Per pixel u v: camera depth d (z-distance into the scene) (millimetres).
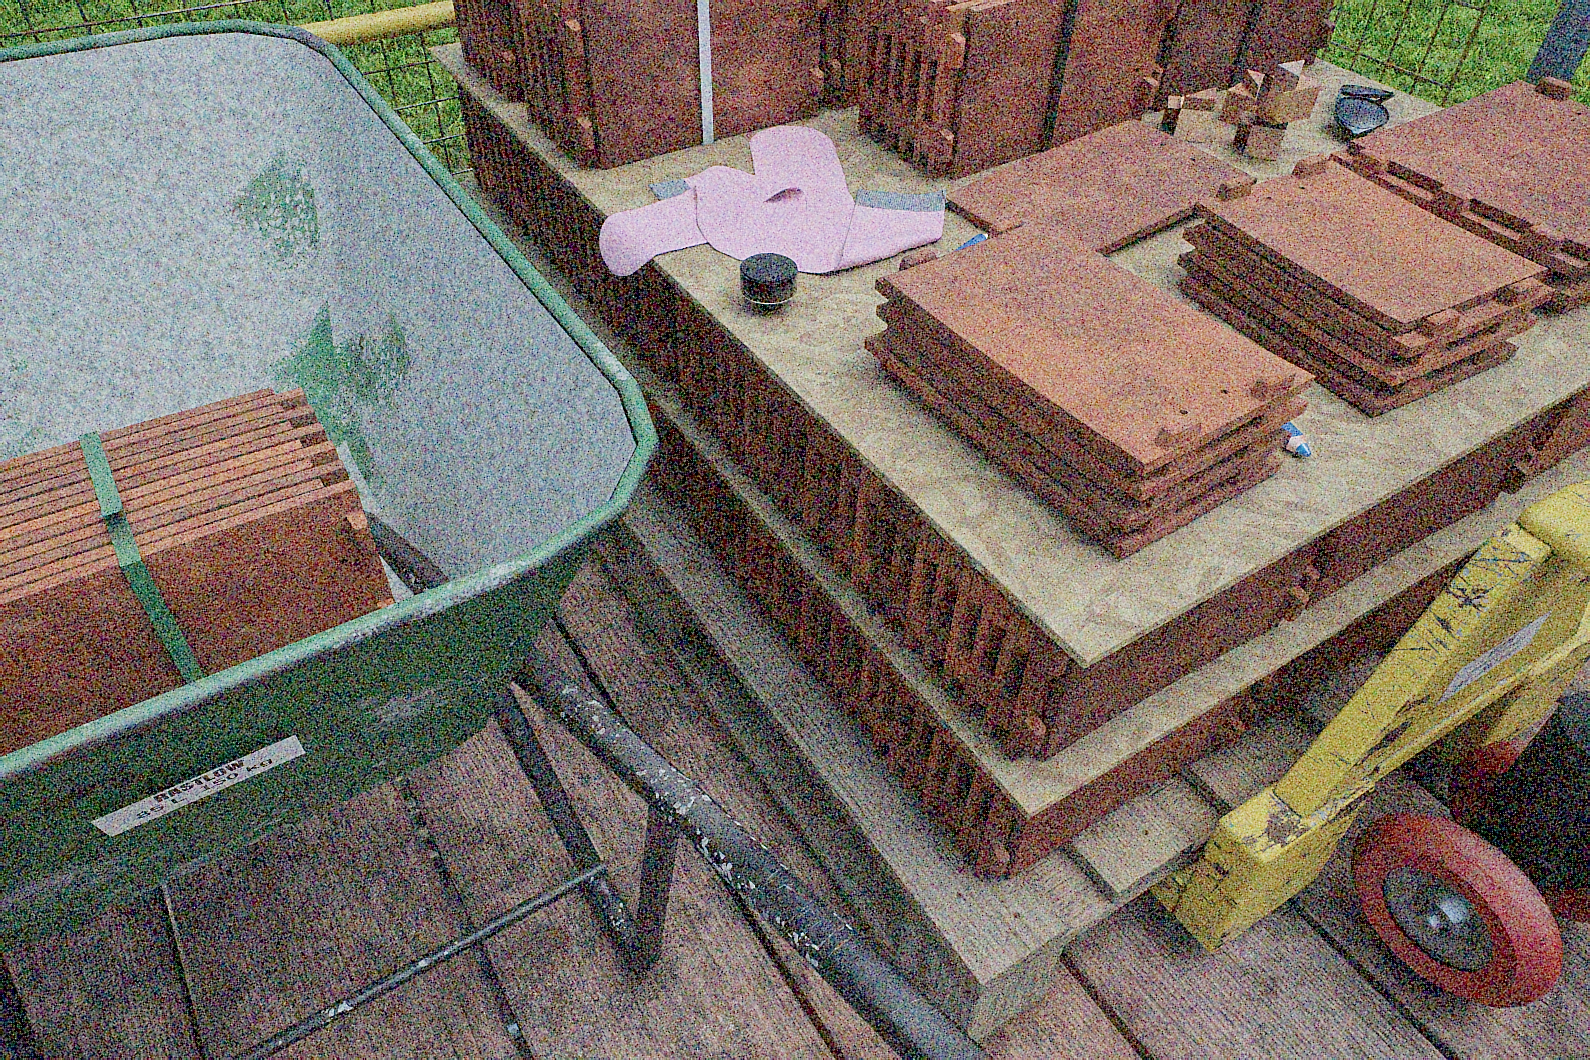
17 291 1022
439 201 909
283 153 1106
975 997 936
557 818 1057
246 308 1088
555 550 606
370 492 1027
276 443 821
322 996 1045
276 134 1108
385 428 1016
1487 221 1017
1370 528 946
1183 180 1125
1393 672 922
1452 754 1198
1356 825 1198
